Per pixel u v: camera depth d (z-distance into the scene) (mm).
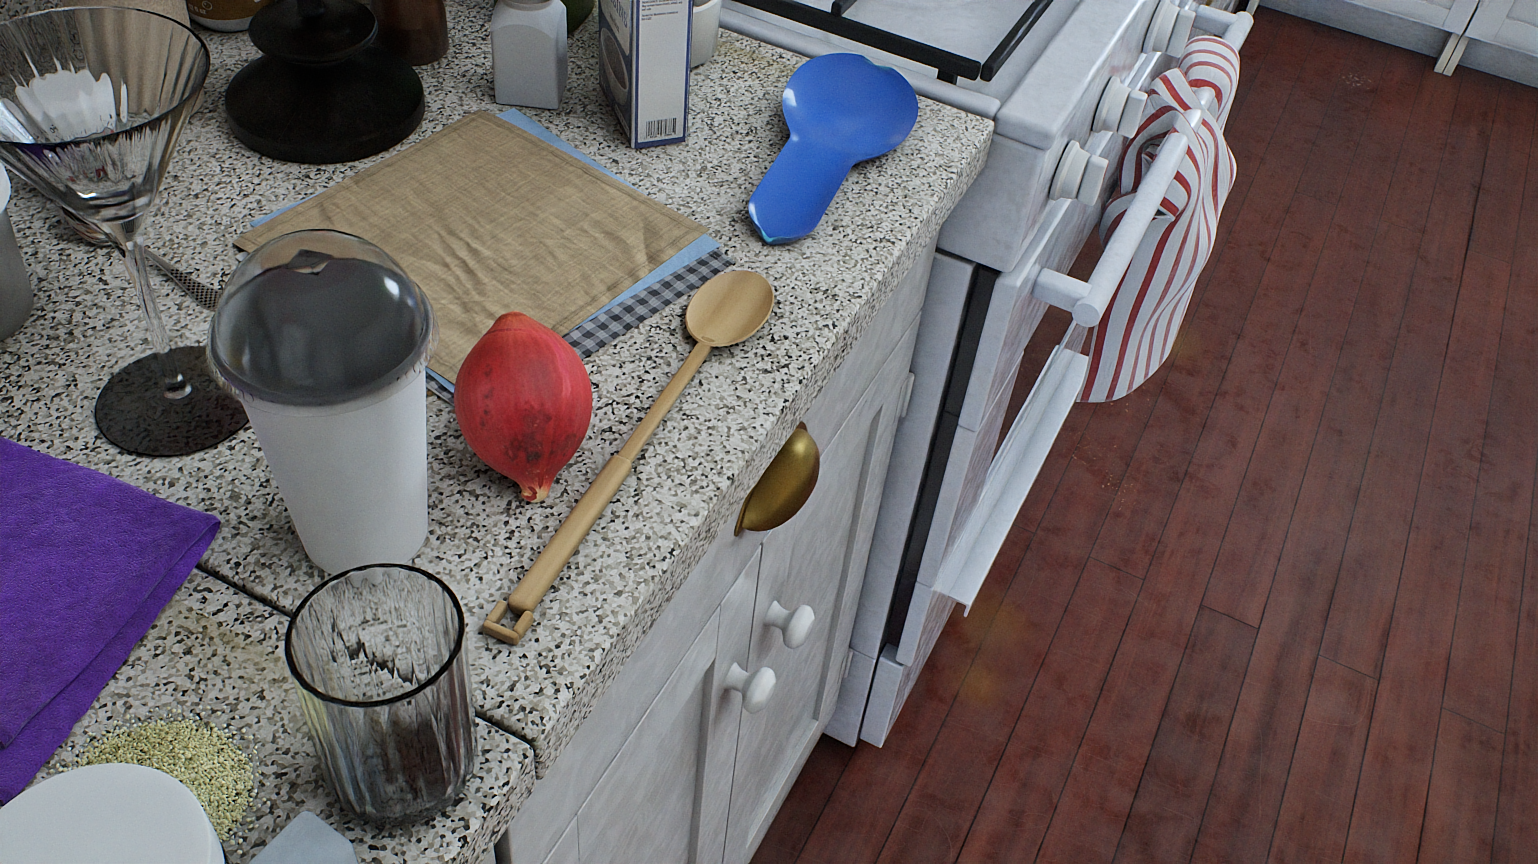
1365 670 1785
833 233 853
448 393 718
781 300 802
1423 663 1801
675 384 731
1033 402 1562
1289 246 2459
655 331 772
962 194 956
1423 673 1789
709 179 883
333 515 590
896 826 1564
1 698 561
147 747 552
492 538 654
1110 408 2106
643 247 819
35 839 425
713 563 819
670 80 870
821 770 1608
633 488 685
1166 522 1944
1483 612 1874
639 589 640
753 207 845
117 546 622
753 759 1197
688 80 878
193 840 429
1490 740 1722
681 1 832
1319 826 1612
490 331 663
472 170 859
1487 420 2163
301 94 852
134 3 806
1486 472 2077
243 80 875
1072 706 1704
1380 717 1733
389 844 539
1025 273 1077
